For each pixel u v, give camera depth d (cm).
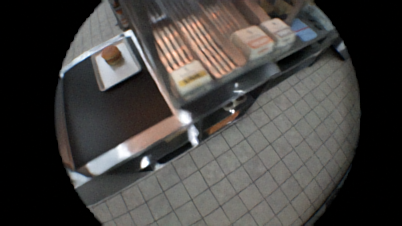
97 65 70.9
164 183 130.4
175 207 122.5
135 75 68.9
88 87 65.6
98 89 65.2
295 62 127.4
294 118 161.8
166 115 61.1
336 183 131.8
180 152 121.0
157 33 54.8
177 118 61.1
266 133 153.5
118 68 70.4
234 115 127.0
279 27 52.5
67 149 53.0
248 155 143.6
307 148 147.9
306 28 91.4
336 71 197.2
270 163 141.0
